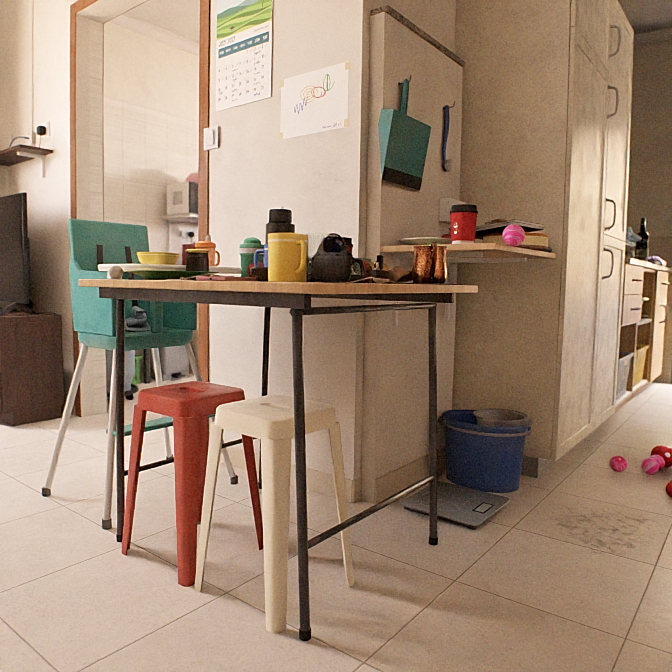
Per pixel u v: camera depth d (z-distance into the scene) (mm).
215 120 2204
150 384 3986
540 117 2073
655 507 1879
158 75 4446
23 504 1816
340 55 1820
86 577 1379
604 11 2325
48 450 2403
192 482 1369
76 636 1143
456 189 2227
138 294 1386
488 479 2008
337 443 1338
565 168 2036
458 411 2237
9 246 2885
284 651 1119
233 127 2145
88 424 2854
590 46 2148
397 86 1841
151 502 1870
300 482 1129
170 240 4642
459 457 2064
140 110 4346
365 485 1919
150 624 1196
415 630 1196
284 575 1194
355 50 1783
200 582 1329
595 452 2514
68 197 2942
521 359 2180
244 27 2071
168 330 1963
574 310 2208
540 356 2134
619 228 2778
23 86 3203
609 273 2660
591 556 1533
